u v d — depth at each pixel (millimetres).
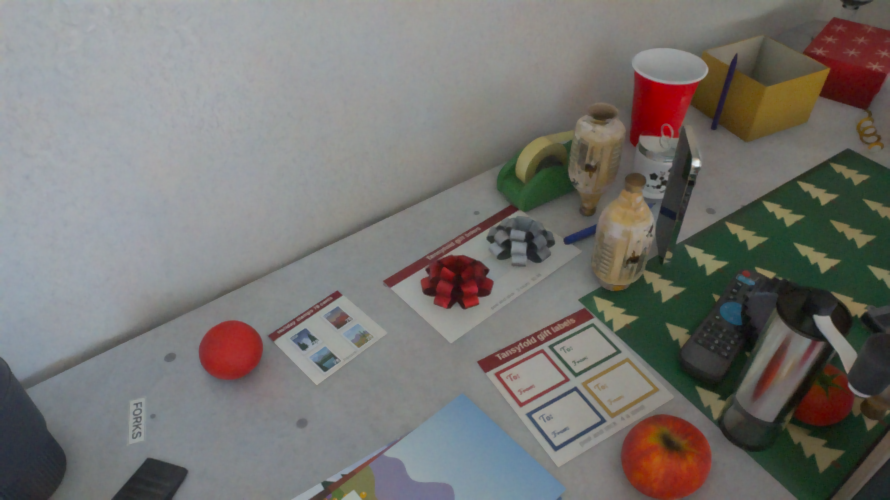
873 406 549
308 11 585
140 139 557
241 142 620
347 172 725
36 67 476
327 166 702
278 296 684
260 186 663
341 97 662
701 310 656
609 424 562
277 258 733
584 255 720
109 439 562
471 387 595
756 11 1070
